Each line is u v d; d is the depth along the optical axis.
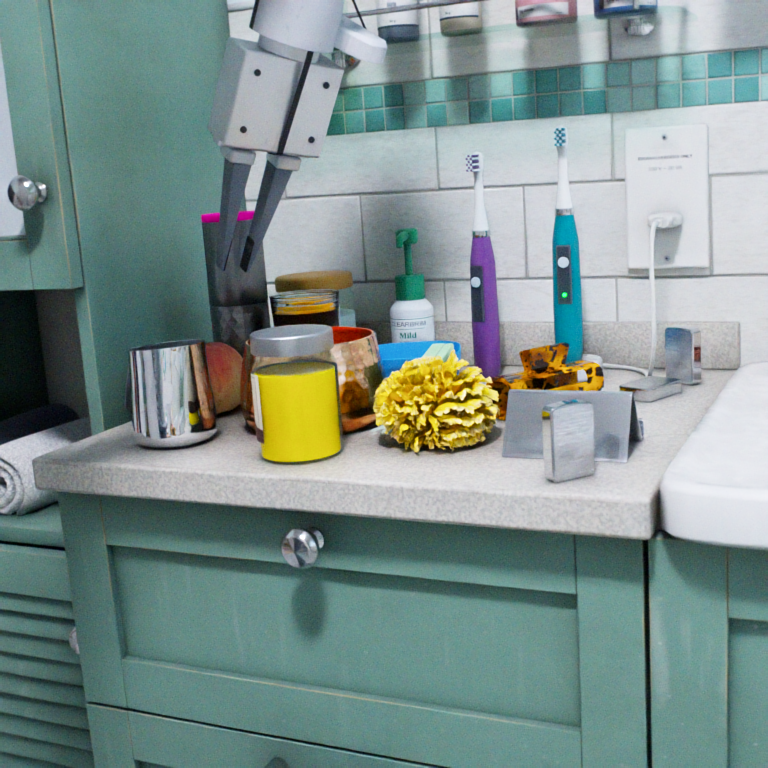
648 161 1.128
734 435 0.869
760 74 1.078
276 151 0.970
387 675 0.896
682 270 1.151
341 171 1.291
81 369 1.506
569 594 0.812
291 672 0.937
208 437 0.980
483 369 1.177
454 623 0.859
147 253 1.179
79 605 1.014
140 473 0.920
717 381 1.090
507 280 1.236
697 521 0.727
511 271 1.230
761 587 0.743
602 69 1.140
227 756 0.978
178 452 0.955
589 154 1.165
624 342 1.180
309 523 0.886
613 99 1.142
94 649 1.018
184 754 1.000
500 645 0.846
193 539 0.940
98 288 1.108
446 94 1.218
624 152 1.149
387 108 1.251
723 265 1.132
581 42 1.143
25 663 1.228
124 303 1.146
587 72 1.147
